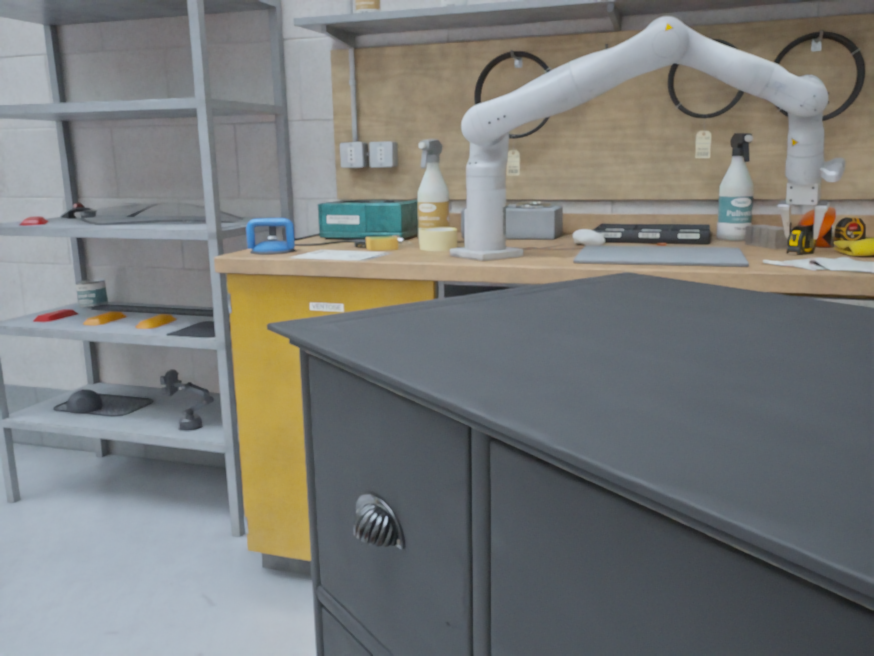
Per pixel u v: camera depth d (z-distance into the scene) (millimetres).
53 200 2937
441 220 2096
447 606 620
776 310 801
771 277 1558
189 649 1878
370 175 2502
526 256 1861
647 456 429
